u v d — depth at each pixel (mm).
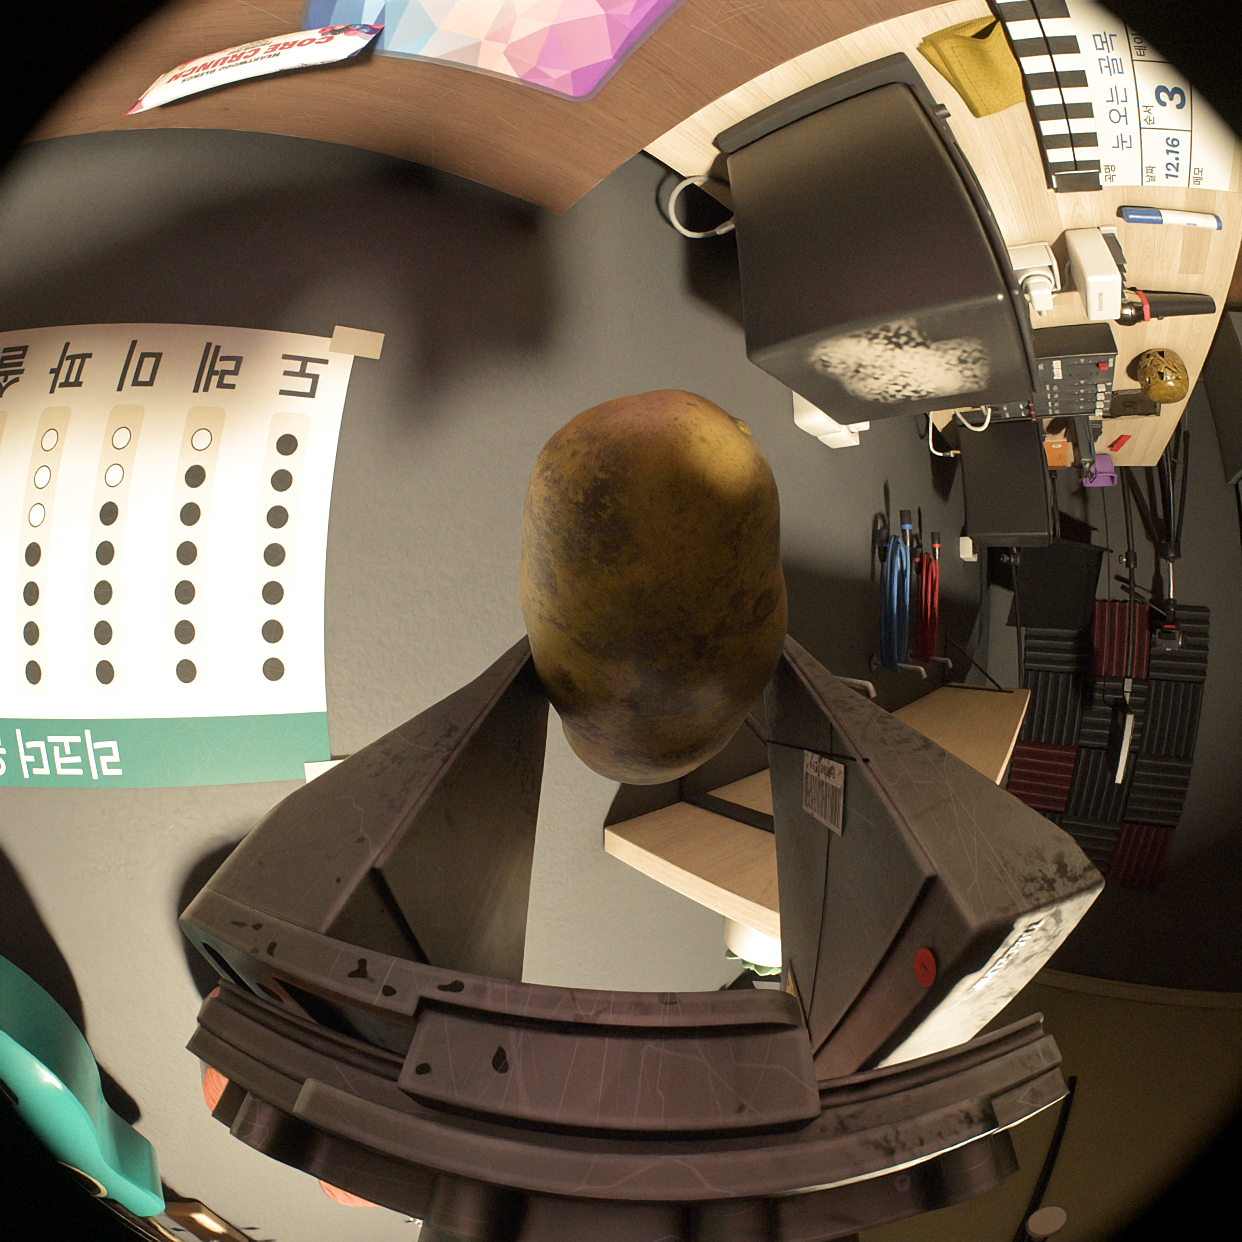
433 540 269
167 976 141
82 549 128
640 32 111
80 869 116
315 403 211
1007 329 180
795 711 81
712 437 54
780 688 90
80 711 129
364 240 209
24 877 83
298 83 98
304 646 220
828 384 303
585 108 174
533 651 82
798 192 234
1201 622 936
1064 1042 861
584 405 333
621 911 382
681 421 54
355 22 69
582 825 351
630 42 119
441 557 273
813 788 70
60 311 84
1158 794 1040
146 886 146
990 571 1726
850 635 644
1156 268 197
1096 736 1317
